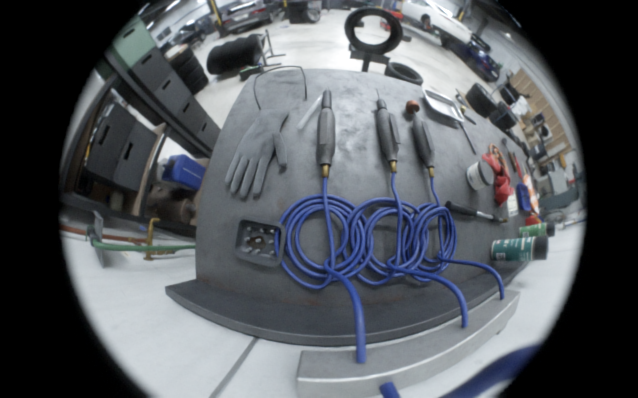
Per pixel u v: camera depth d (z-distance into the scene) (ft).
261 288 0.800
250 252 0.841
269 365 0.324
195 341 0.296
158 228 3.384
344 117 1.089
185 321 0.393
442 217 0.906
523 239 0.440
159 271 0.769
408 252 0.830
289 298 0.790
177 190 3.546
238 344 0.405
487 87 7.714
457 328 0.239
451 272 0.804
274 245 0.861
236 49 4.088
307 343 0.450
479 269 0.786
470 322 0.230
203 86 5.446
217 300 0.599
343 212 0.889
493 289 0.451
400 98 1.180
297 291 0.802
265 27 8.775
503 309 0.167
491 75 6.255
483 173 0.771
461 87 6.100
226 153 1.017
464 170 1.005
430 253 0.847
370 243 0.823
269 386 0.207
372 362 0.219
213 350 0.299
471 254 0.826
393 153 0.907
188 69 3.729
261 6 5.678
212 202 0.925
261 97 1.163
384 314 0.621
